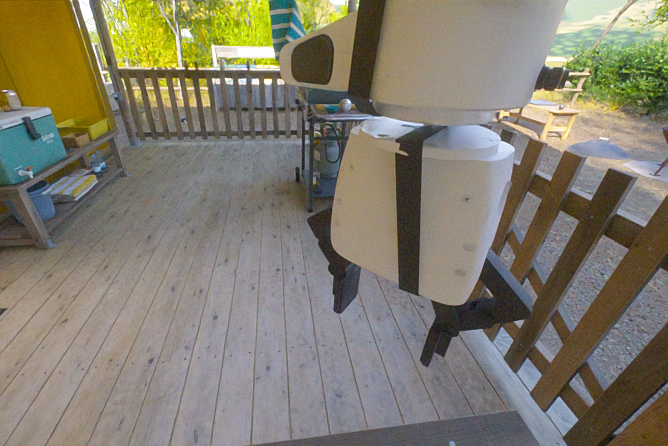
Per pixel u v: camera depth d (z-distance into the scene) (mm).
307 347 1329
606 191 820
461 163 141
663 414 710
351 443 385
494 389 1184
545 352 1072
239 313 1489
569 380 957
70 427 1037
